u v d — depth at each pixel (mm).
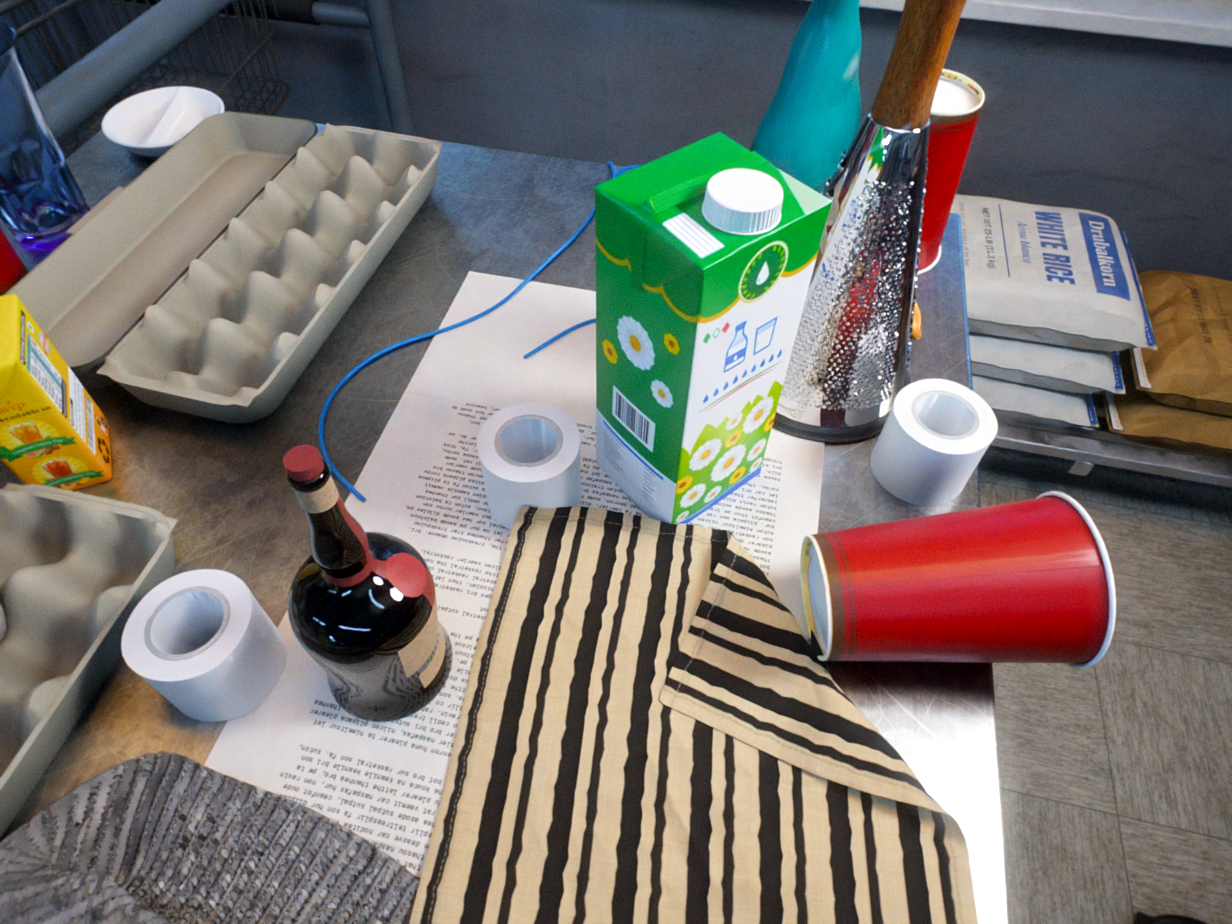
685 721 388
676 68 1409
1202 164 1334
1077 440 1407
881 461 473
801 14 1296
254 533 453
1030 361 1305
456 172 682
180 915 331
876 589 365
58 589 394
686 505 439
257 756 376
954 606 360
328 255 575
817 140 500
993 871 350
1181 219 1413
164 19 889
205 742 380
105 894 310
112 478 475
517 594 429
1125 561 1487
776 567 443
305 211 605
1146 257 1483
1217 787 1235
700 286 313
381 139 642
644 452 422
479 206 651
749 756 378
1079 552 357
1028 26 1236
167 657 352
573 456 426
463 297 581
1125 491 1588
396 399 518
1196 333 1301
